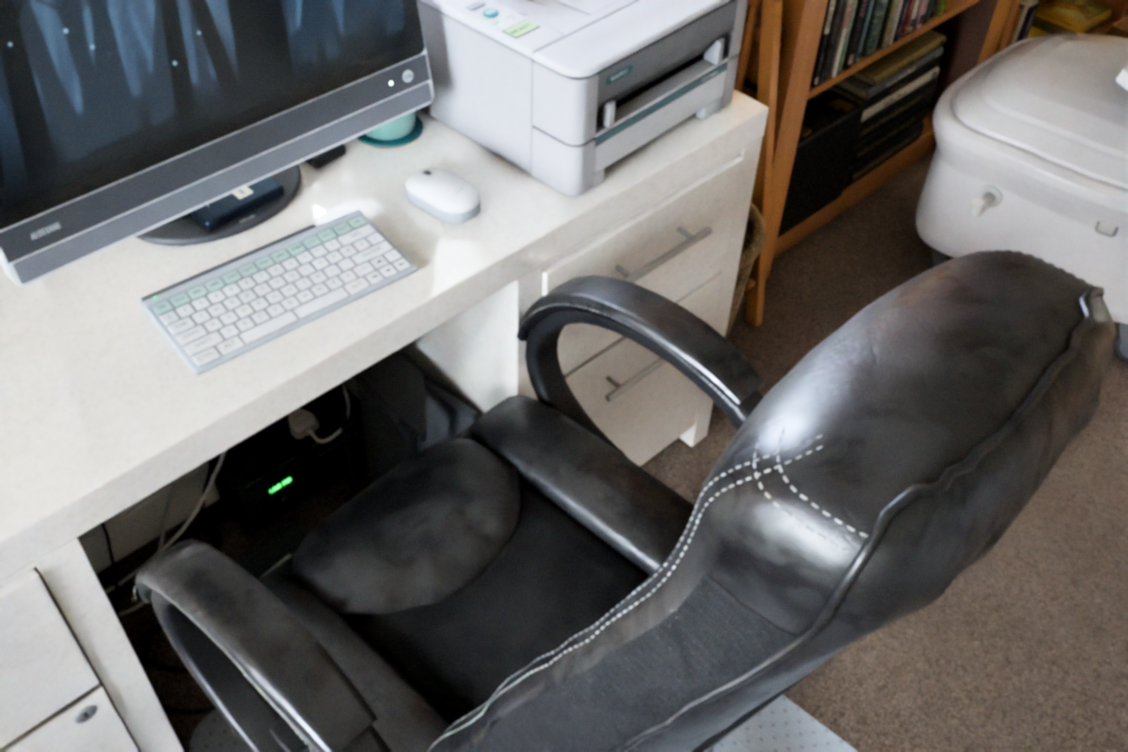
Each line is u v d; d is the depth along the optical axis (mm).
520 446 1381
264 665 901
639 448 1890
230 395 1144
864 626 566
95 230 1166
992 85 2132
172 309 1216
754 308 2286
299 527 1911
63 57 1073
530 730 741
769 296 2381
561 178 1387
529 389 1530
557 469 1350
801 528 551
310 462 1895
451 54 1413
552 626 1215
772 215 2266
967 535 558
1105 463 2075
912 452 554
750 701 650
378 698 1126
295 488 1905
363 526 1287
